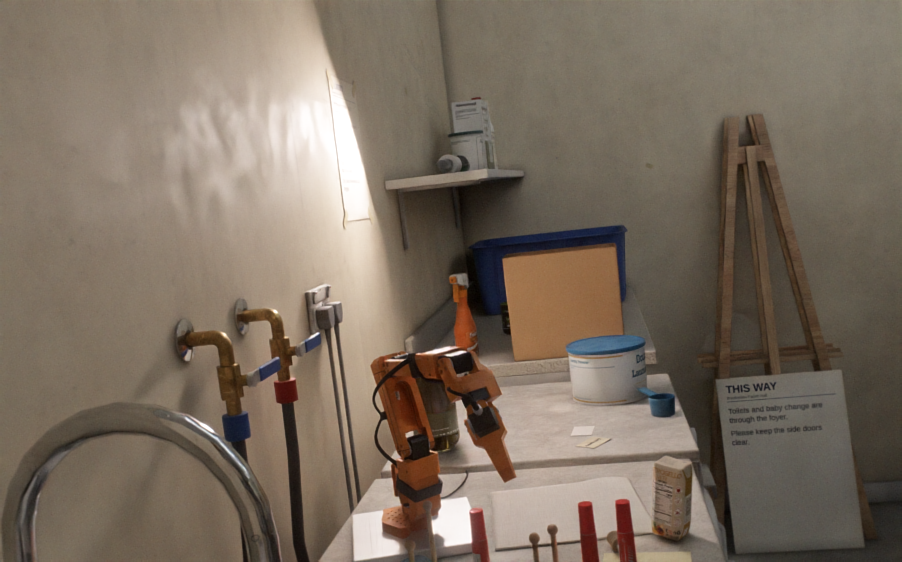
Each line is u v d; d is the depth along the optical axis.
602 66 3.313
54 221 0.837
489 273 3.029
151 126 1.044
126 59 1.001
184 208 1.107
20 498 0.643
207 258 1.159
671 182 3.326
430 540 1.119
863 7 3.159
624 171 3.347
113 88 0.967
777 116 3.244
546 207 3.405
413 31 2.820
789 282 3.307
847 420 3.031
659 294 3.382
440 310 2.736
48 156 0.838
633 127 3.323
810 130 3.234
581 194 3.380
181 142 1.117
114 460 0.897
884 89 3.181
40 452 0.636
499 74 3.371
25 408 0.769
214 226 1.190
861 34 3.170
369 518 1.347
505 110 3.384
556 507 1.334
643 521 1.242
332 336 1.660
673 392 1.942
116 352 0.921
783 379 3.079
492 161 2.983
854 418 3.331
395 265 2.239
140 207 0.999
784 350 3.237
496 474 1.532
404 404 1.273
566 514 1.302
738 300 3.342
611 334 2.179
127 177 0.978
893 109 3.184
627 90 3.310
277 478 1.322
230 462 0.619
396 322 2.188
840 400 3.041
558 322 2.194
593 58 3.314
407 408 1.273
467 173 2.171
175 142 1.101
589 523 0.957
